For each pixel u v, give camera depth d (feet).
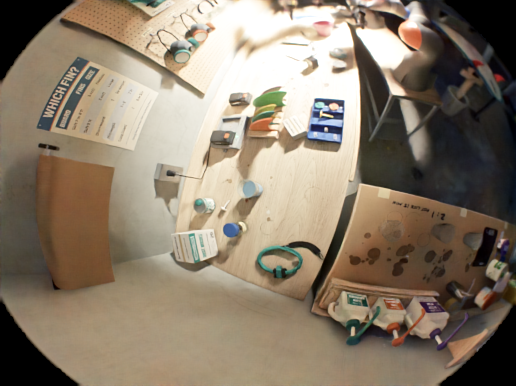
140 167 1.817
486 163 1.770
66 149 0.843
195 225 2.733
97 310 0.651
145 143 1.781
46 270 0.531
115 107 1.204
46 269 0.536
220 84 2.490
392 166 3.823
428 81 1.218
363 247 1.653
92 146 1.135
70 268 0.651
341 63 1.781
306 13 2.173
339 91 1.896
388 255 1.493
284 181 2.154
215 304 1.524
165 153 2.124
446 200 2.861
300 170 2.078
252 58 2.652
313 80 2.071
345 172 1.839
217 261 2.485
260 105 2.246
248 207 2.335
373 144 4.102
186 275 2.006
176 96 1.912
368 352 0.660
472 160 2.226
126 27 0.552
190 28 1.212
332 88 1.941
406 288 1.263
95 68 0.690
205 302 1.515
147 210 2.054
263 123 1.953
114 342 0.413
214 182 2.629
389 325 0.802
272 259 2.115
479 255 0.646
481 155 1.915
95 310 0.633
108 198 1.076
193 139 2.524
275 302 1.779
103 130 1.190
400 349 0.507
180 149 2.351
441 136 2.932
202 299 1.559
